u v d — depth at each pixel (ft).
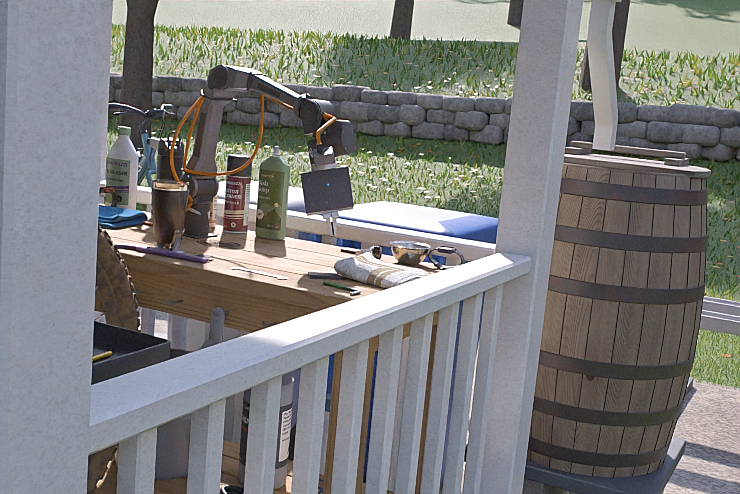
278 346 4.035
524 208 7.052
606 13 7.009
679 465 11.147
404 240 7.608
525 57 6.925
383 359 5.277
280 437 7.345
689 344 8.003
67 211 2.701
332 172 6.696
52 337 2.726
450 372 6.098
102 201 9.455
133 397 3.244
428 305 5.376
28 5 2.462
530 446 8.186
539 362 7.957
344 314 4.714
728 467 11.227
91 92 2.711
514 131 7.025
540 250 7.048
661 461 8.335
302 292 5.943
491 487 7.423
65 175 2.672
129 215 7.795
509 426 7.296
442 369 6.049
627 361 7.714
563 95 6.945
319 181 6.689
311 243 7.728
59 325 2.744
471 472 6.965
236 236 7.735
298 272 6.487
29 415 2.694
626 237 7.581
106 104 9.291
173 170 7.067
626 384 7.763
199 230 7.512
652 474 8.173
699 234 7.885
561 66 6.817
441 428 6.113
